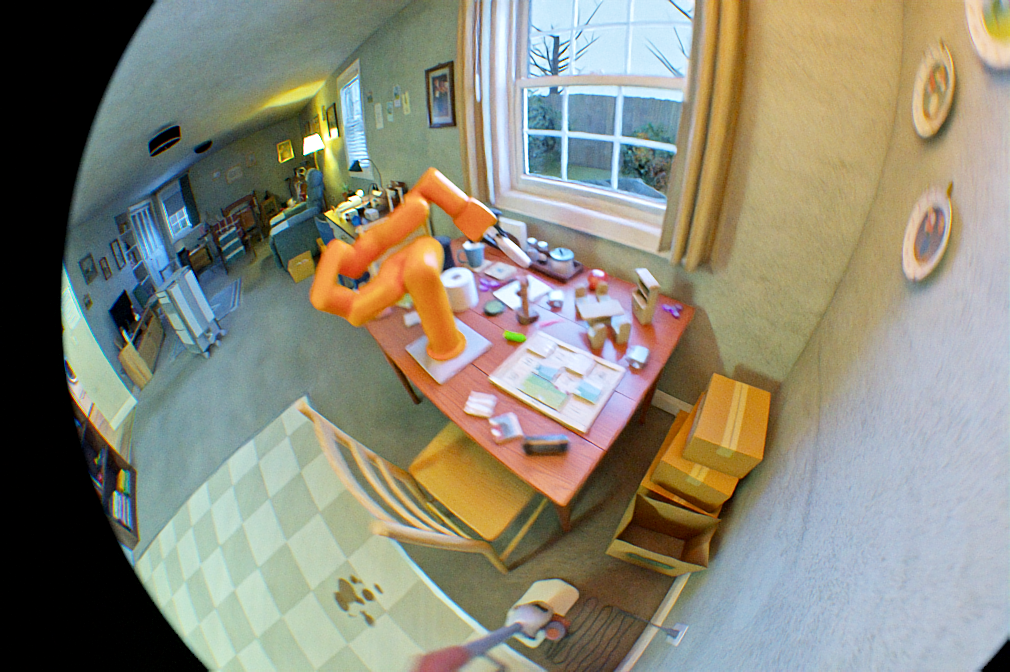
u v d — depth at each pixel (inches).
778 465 27.22
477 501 29.27
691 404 56.75
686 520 33.44
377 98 66.38
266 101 65.88
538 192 55.04
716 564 25.49
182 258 69.67
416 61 50.37
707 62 22.78
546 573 34.34
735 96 26.27
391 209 70.85
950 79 6.26
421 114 58.58
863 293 22.49
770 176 30.47
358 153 93.87
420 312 27.80
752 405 34.17
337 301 24.27
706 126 27.56
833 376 23.69
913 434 8.92
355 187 108.84
